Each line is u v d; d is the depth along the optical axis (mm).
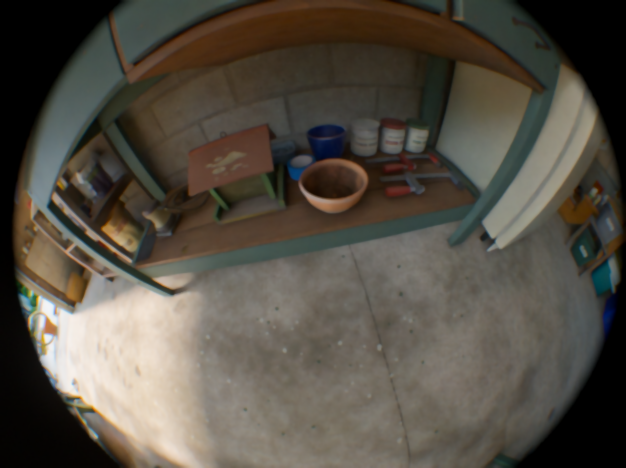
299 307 594
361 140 580
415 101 611
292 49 402
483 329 422
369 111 660
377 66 479
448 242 663
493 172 465
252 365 476
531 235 584
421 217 480
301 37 213
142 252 483
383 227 489
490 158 458
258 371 463
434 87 470
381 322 529
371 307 565
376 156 636
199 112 516
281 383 437
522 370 238
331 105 624
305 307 592
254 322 571
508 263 541
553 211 357
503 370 288
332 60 458
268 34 148
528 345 290
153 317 577
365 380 421
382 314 545
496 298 473
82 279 661
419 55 414
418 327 495
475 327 438
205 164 376
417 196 489
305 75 500
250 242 454
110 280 690
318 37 231
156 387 362
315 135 612
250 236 466
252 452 254
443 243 669
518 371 247
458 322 469
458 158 652
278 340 528
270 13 73
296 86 534
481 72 290
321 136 627
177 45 68
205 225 517
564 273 356
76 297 516
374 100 615
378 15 87
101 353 366
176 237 505
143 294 654
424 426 271
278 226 475
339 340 513
